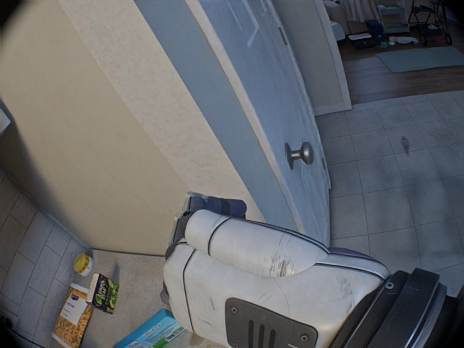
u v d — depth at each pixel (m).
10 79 0.243
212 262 0.101
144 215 0.443
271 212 0.404
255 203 0.346
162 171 0.334
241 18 0.460
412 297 0.053
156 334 0.363
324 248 0.089
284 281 0.084
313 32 1.640
